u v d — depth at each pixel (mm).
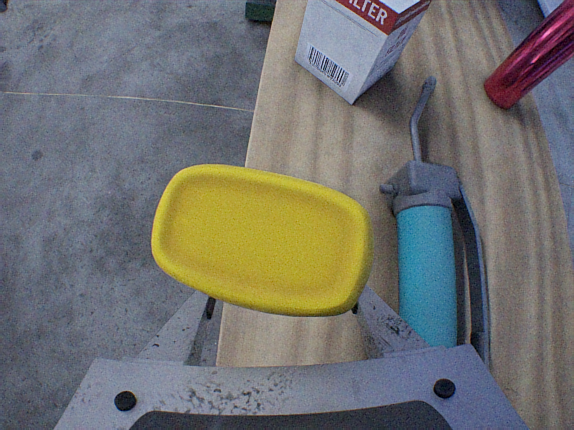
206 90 1441
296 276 87
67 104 1331
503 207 371
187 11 1610
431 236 279
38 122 1282
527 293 338
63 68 1395
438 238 278
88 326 1055
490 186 378
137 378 78
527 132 428
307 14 319
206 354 1093
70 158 1250
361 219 88
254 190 93
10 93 1311
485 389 68
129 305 1107
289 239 89
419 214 290
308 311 85
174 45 1512
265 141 352
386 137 376
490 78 420
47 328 1021
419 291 269
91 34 1488
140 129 1336
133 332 1078
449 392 68
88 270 1121
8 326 992
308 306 84
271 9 1523
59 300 1065
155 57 1474
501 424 58
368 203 345
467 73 445
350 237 88
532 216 376
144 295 1127
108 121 1329
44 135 1266
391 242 334
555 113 1829
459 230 350
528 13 2259
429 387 73
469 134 401
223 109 1418
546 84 1926
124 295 1115
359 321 142
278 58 394
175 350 114
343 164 356
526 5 2305
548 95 1883
